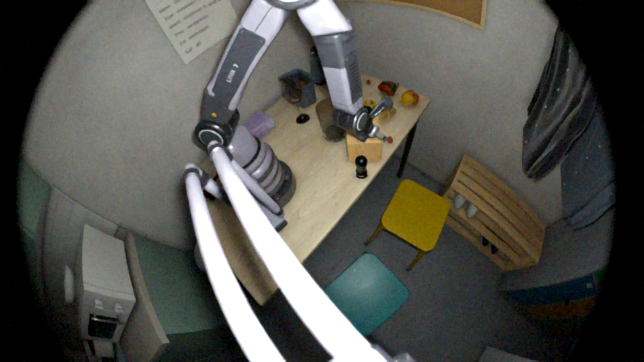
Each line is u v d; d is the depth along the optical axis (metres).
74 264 0.285
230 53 0.210
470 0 0.227
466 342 0.741
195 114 0.669
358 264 0.781
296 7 0.149
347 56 0.225
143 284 0.488
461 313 0.860
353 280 0.756
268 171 0.520
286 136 0.804
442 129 0.936
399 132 0.686
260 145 0.497
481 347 0.667
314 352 0.989
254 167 0.484
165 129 0.591
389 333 0.950
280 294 1.219
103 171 0.410
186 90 0.570
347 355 0.059
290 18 0.661
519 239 0.596
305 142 0.762
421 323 0.922
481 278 0.913
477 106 0.631
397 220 0.823
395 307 0.662
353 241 1.278
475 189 0.794
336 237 1.317
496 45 0.311
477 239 0.984
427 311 0.947
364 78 0.895
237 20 0.508
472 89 0.587
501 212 0.695
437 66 0.646
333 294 0.747
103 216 0.466
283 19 0.174
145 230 0.714
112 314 0.311
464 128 0.797
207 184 0.229
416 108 0.726
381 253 1.198
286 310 1.160
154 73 0.413
